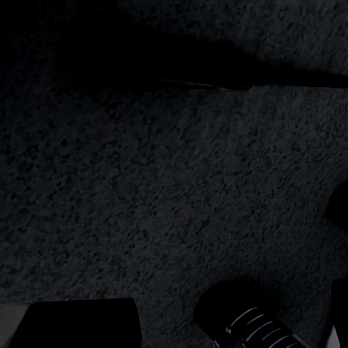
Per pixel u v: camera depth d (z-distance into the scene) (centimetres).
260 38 24.1
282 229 29.6
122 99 20.8
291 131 27.4
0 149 18.4
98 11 19.1
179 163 23.6
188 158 23.8
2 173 18.7
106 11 19.2
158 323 26.1
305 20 25.5
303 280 32.6
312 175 29.6
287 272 31.3
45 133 19.3
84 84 19.6
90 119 20.2
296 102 26.9
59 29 18.4
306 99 27.3
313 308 34.4
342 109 29.4
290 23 24.9
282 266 30.8
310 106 27.7
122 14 19.7
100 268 22.8
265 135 26.3
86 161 20.7
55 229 20.8
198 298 27.3
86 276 22.5
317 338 36.0
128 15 19.8
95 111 20.3
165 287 25.6
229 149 25.2
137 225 23.3
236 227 27.2
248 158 26.1
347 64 28.4
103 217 22.0
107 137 21.0
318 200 30.8
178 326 27.0
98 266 22.7
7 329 5.3
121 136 21.3
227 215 26.5
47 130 19.3
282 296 31.8
